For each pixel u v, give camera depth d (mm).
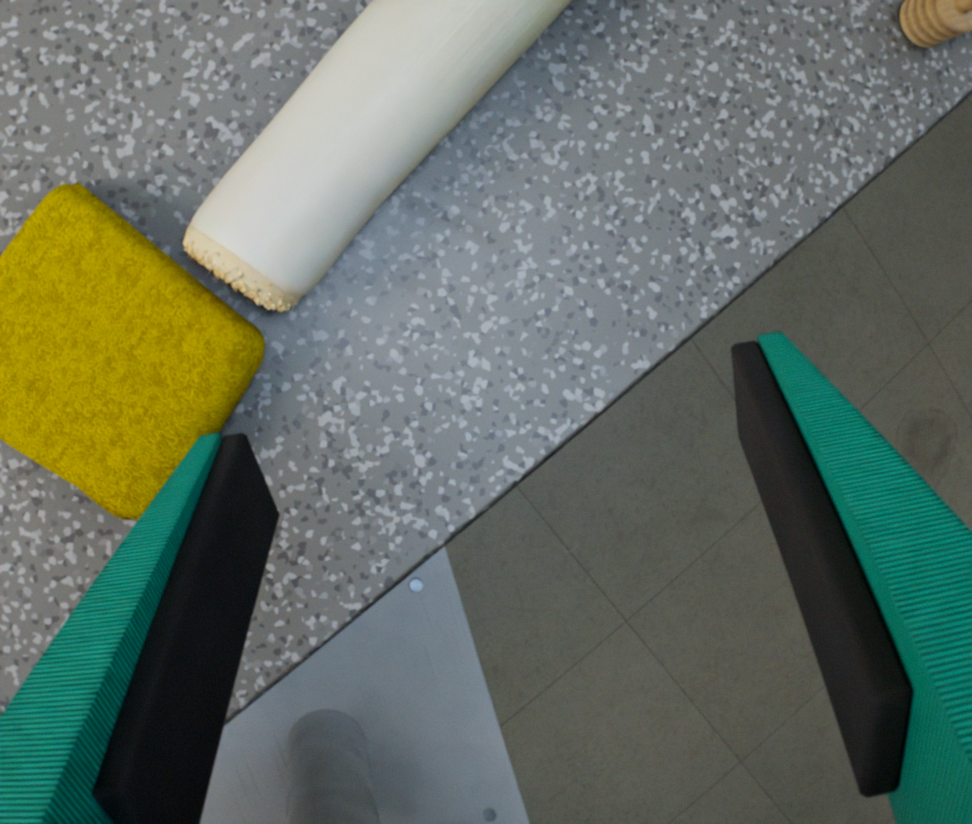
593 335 306
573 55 297
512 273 299
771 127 312
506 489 306
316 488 294
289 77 281
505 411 303
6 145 266
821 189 317
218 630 58
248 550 65
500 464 304
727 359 1277
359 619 1201
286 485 292
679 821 1331
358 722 1213
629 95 301
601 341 307
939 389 1349
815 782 1371
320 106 248
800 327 1295
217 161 279
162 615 53
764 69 309
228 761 1184
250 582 65
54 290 248
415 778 1234
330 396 292
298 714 1197
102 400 252
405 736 1226
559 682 1273
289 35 279
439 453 300
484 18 249
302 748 1099
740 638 1320
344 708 1208
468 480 303
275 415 289
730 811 1346
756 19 307
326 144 247
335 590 298
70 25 266
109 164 273
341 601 298
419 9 246
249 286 252
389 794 1230
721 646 1315
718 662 1317
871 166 320
